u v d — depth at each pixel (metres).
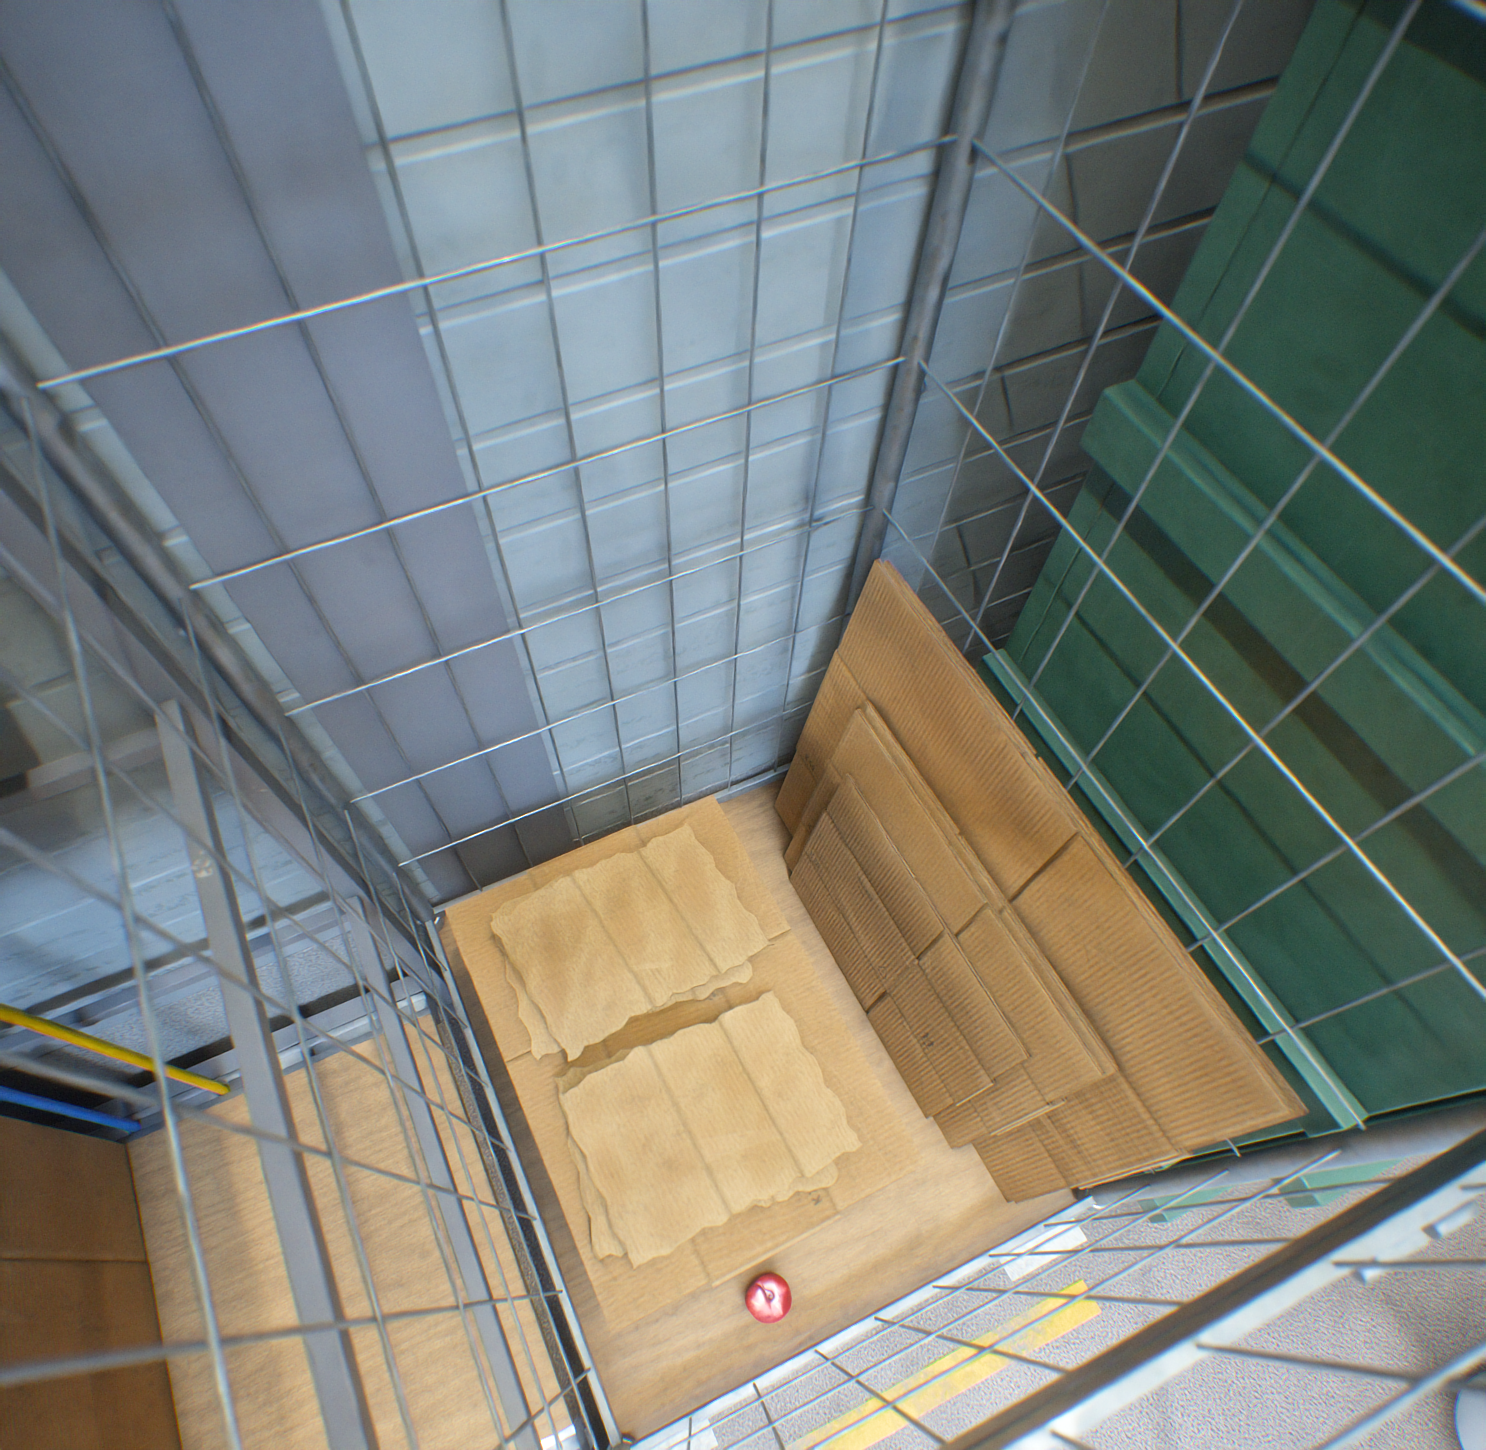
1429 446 0.507
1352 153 0.486
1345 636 0.569
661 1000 0.926
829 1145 0.885
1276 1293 0.447
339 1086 1.313
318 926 1.093
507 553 0.812
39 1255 1.009
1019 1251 1.314
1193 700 0.745
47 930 0.979
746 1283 1.115
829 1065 0.942
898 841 1.066
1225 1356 1.254
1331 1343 1.261
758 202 0.619
